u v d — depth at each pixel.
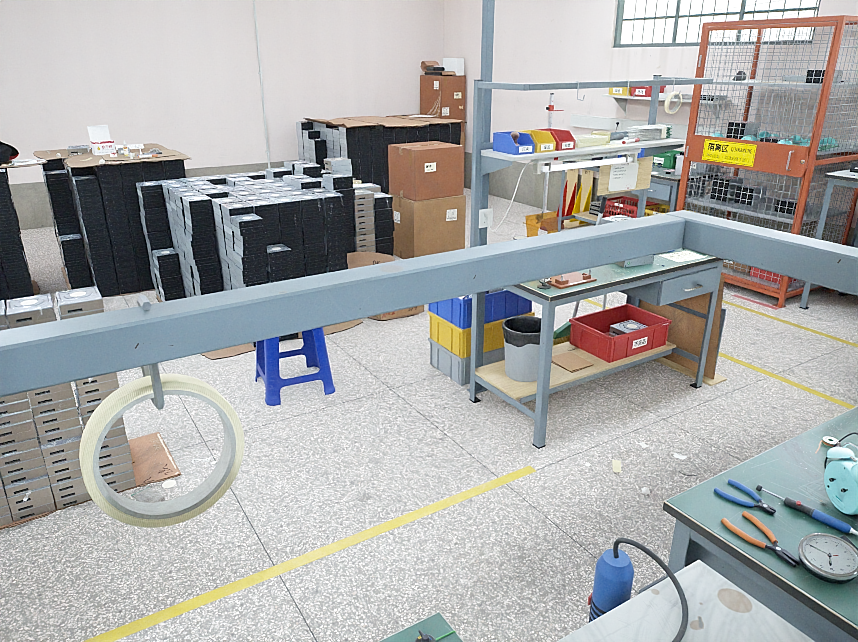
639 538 2.462
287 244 4.157
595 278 2.920
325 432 3.165
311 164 4.944
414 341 4.172
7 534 2.496
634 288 3.248
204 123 7.526
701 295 3.531
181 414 3.330
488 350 3.616
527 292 2.861
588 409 3.361
